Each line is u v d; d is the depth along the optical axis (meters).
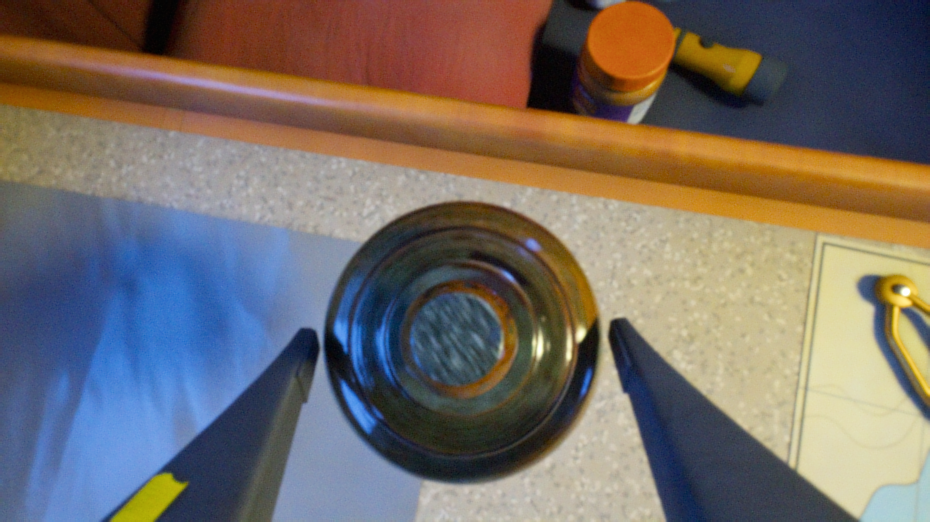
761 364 0.269
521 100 0.510
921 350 0.265
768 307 0.274
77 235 0.306
